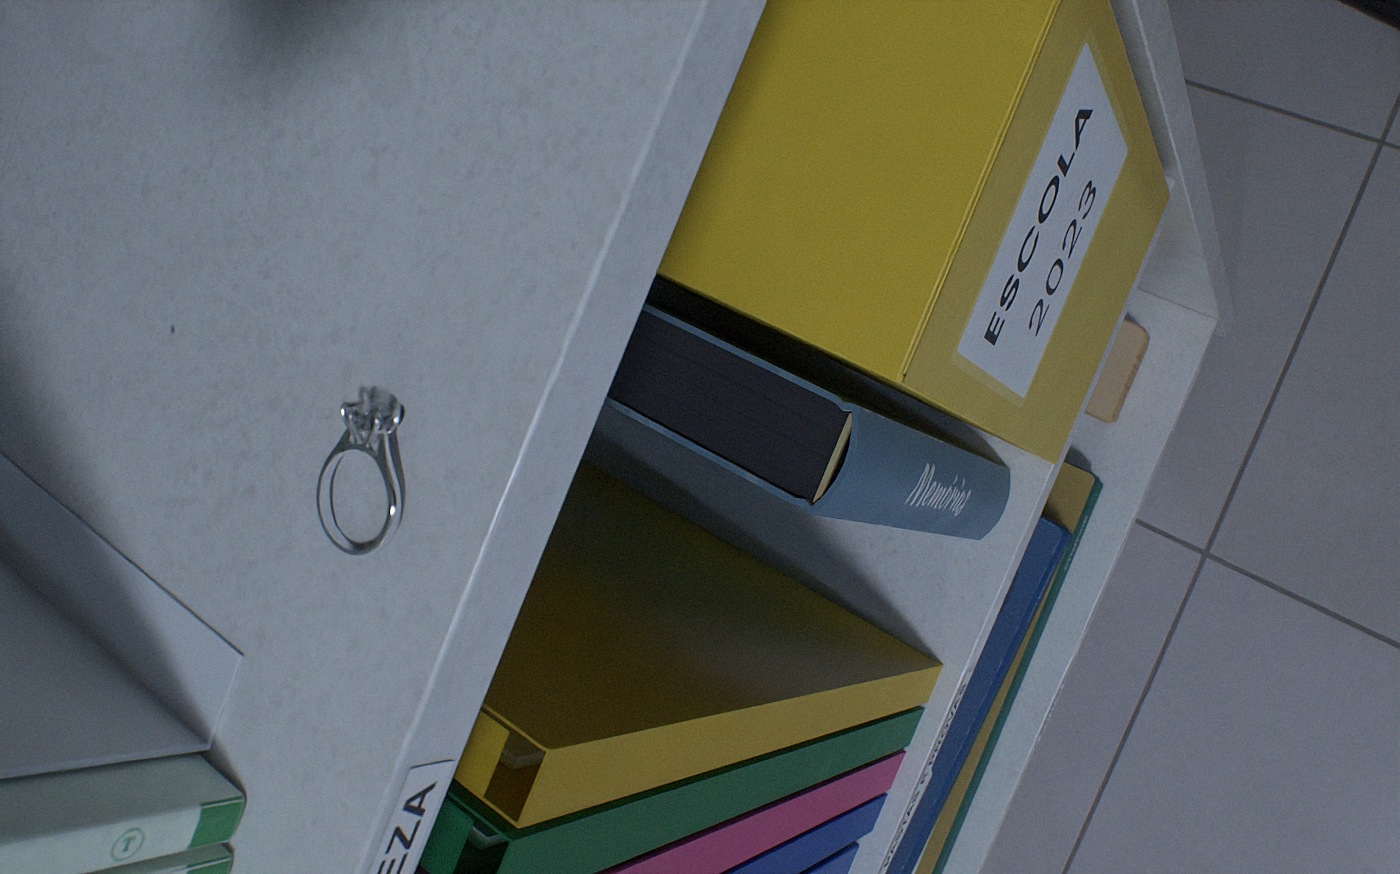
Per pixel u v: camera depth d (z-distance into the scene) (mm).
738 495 624
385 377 213
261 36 238
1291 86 895
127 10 258
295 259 226
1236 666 863
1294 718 842
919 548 579
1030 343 435
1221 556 876
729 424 390
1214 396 893
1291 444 865
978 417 414
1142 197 500
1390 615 824
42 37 271
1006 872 914
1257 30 911
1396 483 832
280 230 229
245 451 226
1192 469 893
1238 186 903
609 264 198
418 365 210
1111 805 888
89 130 259
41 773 192
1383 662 822
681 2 195
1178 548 890
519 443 198
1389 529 831
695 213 367
